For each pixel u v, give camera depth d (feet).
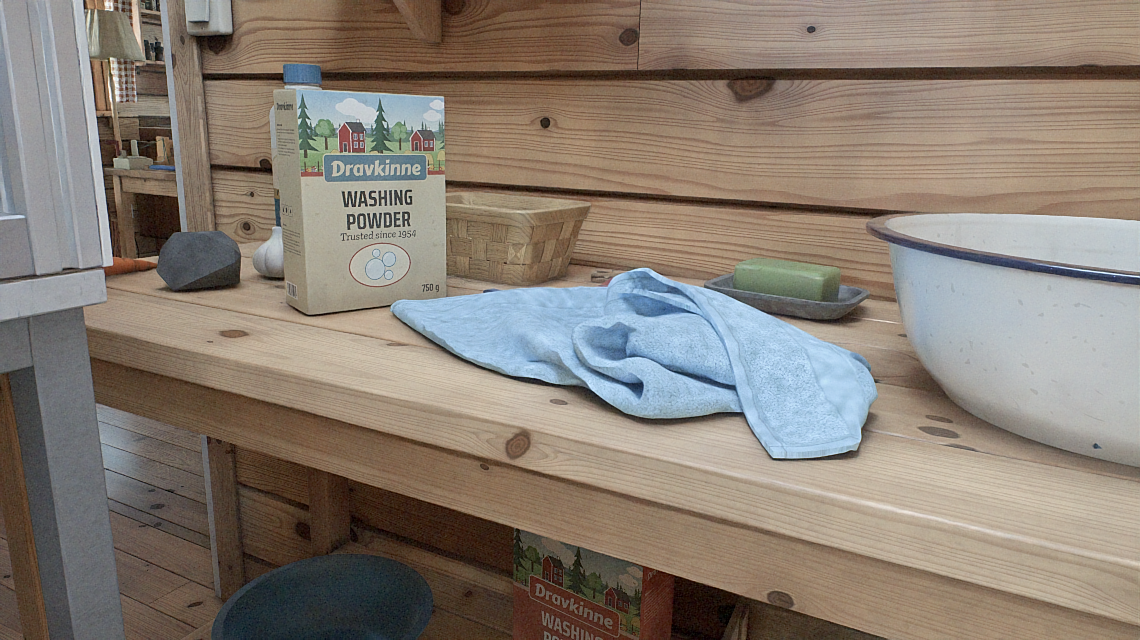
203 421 2.083
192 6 3.785
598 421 1.480
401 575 3.278
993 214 2.023
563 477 1.438
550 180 3.175
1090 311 1.221
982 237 2.014
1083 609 1.073
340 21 3.508
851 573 1.332
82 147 1.527
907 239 1.453
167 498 6.047
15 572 2.684
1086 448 1.368
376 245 2.282
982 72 2.435
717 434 1.434
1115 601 1.052
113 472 6.460
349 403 1.656
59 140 1.502
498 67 3.181
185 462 6.690
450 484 1.718
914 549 1.164
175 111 4.108
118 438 7.146
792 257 2.784
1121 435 1.291
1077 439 1.359
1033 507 1.183
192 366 1.879
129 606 4.701
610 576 2.584
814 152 2.677
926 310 1.516
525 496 1.627
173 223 15.236
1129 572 1.038
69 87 1.490
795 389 1.501
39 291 1.492
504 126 3.224
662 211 2.977
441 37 3.265
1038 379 1.328
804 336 1.621
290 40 3.667
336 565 3.349
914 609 1.294
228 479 4.501
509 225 2.619
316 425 1.881
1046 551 1.080
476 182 3.358
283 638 3.200
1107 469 1.330
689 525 1.460
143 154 15.237
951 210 2.517
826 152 2.659
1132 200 2.290
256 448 2.003
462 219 2.714
